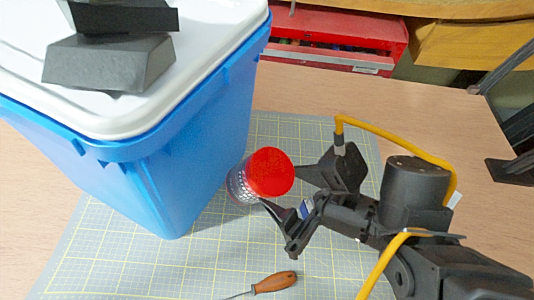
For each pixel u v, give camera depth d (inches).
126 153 10.48
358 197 13.44
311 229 14.29
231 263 19.64
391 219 12.18
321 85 31.08
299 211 22.20
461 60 42.80
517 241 22.23
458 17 37.66
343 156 12.25
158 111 10.63
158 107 10.53
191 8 15.43
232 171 18.41
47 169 22.96
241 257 19.91
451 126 28.84
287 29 38.05
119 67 10.01
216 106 15.38
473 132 28.54
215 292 18.53
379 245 12.90
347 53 38.06
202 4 15.74
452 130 28.52
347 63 37.94
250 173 15.92
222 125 17.38
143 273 18.89
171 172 14.24
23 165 23.05
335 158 12.02
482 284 8.51
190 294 18.36
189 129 13.84
